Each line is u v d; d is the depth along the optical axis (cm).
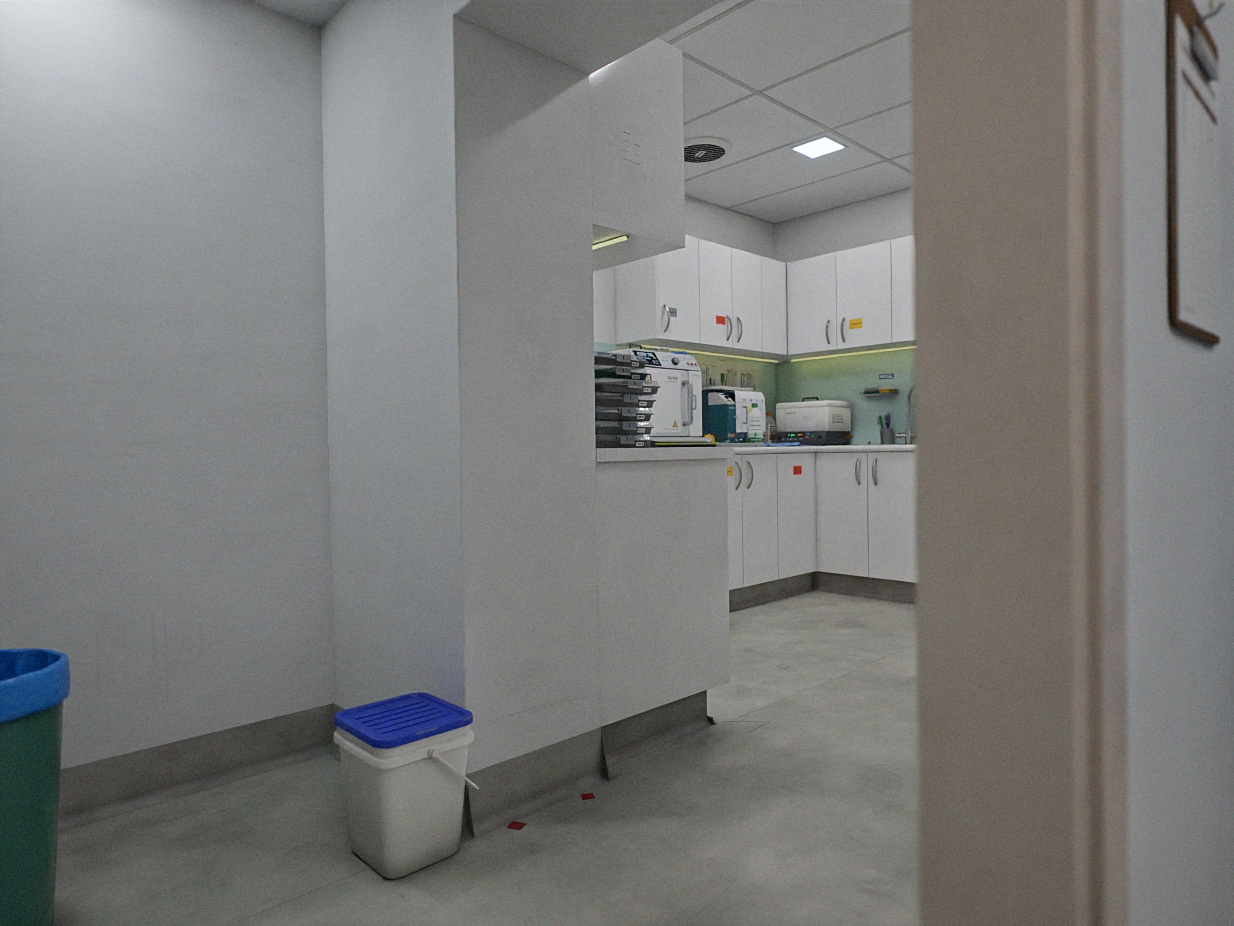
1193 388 77.9
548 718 193.8
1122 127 54.3
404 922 143.9
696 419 400.0
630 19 177.9
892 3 278.1
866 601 435.6
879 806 187.4
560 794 194.9
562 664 197.0
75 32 185.5
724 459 245.1
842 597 448.2
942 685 56.3
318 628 226.1
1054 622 50.8
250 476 213.1
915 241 57.1
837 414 492.2
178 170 200.9
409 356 192.3
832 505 456.7
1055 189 50.3
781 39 301.5
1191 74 73.7
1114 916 52.5
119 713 191.6
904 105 361.8
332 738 228.7
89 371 187.4
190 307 202.8
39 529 180.5
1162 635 68.4
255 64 214.2
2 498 175.8
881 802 189.5
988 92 53.2
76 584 185.5
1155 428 66.7
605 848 169.5
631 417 219.7
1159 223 67.9
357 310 212.8
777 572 436.9
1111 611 52.1
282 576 219.0
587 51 191.9
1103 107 51.0
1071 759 50.2
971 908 55.1
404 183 192.5
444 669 183.0
